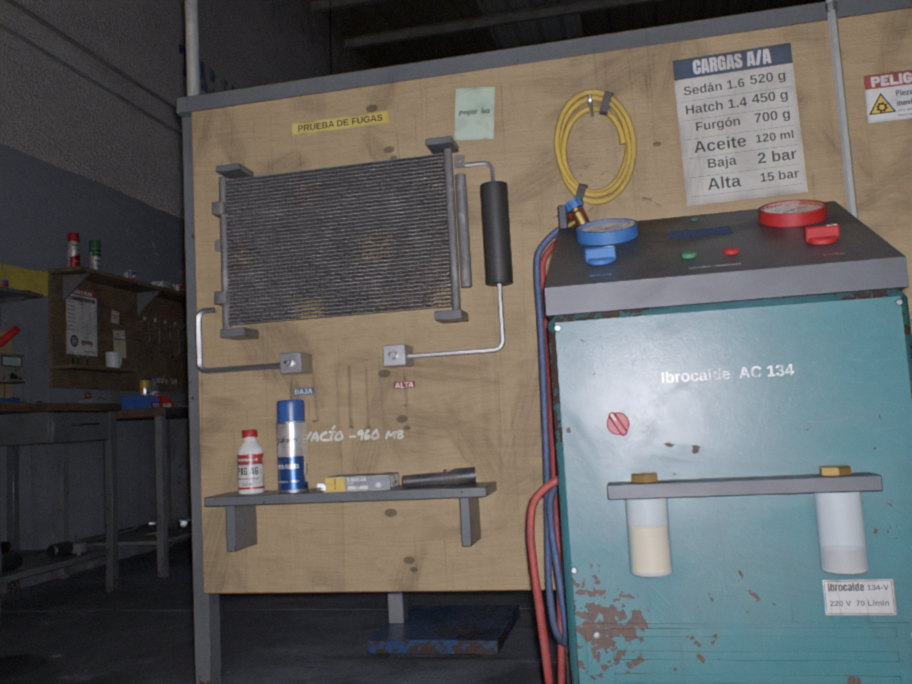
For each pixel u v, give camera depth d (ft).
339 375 6.216
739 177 5.710
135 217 17.545
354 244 6.093
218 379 6.426
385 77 6.339
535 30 32.939
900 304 3.605
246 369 6.206
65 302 15.052
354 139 6.351
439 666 8.006
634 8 31.417
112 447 13.004
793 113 5.669
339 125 6.385
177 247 19.102
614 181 5.807
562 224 5.088
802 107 5.661
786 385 3.684
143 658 8.884
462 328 6.043
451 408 6.011
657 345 3.819
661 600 3.721
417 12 30.488
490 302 6.015
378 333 6.178
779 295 3.722
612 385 3.847
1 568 10.807
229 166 6.287
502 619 8.772
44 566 11.438
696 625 3.675
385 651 8.191
